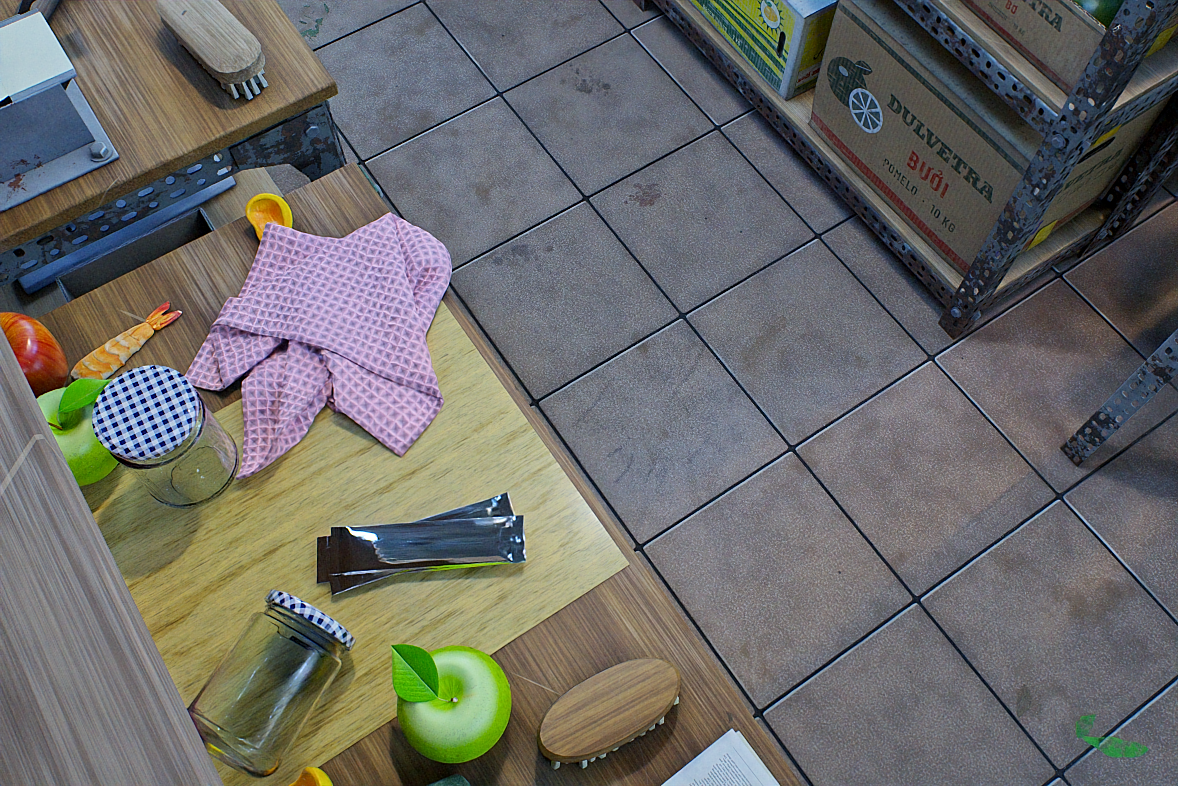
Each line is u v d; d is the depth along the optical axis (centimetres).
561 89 201.7
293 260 93.1
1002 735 148.4
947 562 159.8
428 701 70.7
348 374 86.0
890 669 152.5
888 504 163.9
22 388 39.3
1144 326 178.6
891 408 171.4
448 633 78.9
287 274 90.4
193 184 97.6
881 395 172.5
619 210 189.0
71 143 91.9
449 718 69.8
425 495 83.9
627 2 212.1
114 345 88.9
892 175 171.9
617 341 176.8
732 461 167.1
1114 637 154.8
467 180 191.8
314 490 84.0
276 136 98.3
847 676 152.0
